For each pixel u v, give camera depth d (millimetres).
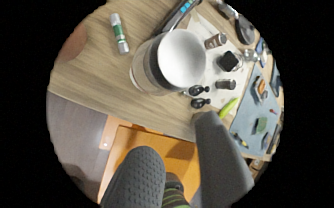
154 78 71
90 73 131
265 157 467
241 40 217
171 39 61
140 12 136
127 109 159
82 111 794
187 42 66
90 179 915
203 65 72
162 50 60
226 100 236
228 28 201
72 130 787
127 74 149
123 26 133
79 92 130
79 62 123
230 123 261
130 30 138
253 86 268
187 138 215
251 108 285
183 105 195
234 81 186
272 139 432
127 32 137
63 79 119
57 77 115
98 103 142
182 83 69
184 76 70
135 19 136
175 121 196
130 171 62
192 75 72
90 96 136
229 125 261
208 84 207
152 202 62
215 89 216
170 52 64
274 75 300
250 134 314
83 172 878
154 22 147
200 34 178
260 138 360
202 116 50
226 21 196
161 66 61
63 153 779
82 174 877
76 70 123
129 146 311
